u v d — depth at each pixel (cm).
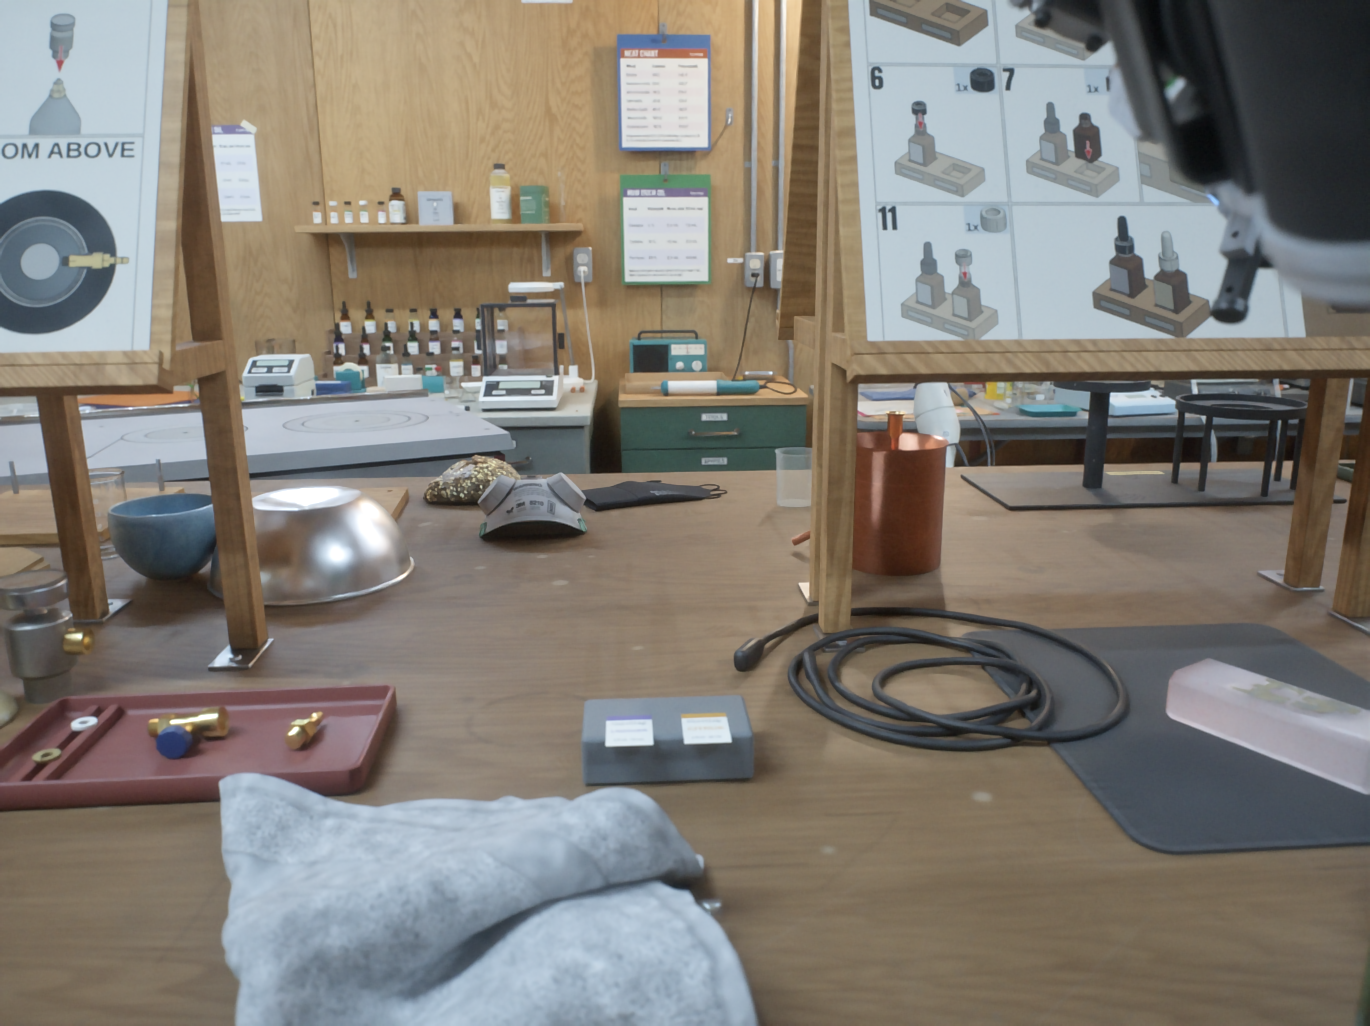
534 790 53.5
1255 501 112.5
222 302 66.9
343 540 83.9
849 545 73.0
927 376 57.7
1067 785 53.6
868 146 60.3
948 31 61.7
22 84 58.1
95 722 58.5
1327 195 16.6
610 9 305.7
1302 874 45.6
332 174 312.2
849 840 48.7
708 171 318.7
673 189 316.6
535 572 90.3
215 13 299.4
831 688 65.8
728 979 34.2
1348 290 17.3
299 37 302.3
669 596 83.7
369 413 202.5
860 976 39.5
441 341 319.0
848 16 61.5
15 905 43.9
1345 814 50.0
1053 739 57.5
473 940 38.2
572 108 311.8
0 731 60.3
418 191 314.9
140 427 188.0
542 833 38.8
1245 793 52.1
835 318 69.0
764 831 49.5
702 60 308.1
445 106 309.5
